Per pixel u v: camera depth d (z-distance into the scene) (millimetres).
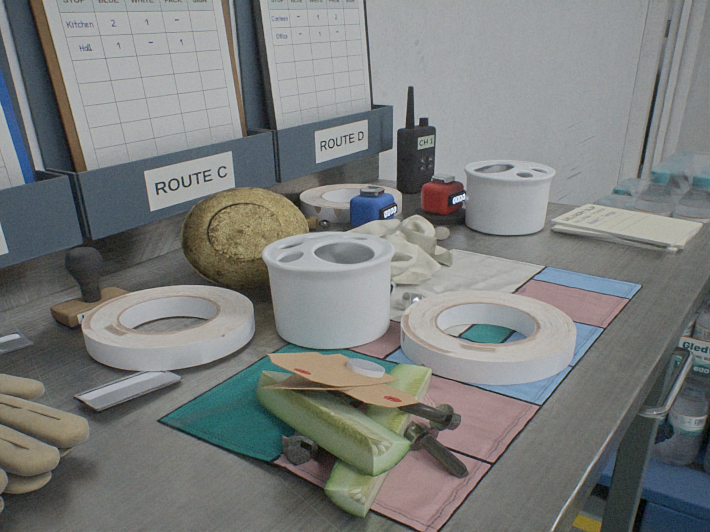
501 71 1416
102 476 407
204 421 458
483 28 1298
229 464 416
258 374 516
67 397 490
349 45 944
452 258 724
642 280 683
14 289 634
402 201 972
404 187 1004
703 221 1133
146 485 398
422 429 419
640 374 510
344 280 518
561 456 418
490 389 491
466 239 810
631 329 580
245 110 833
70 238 626
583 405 471
